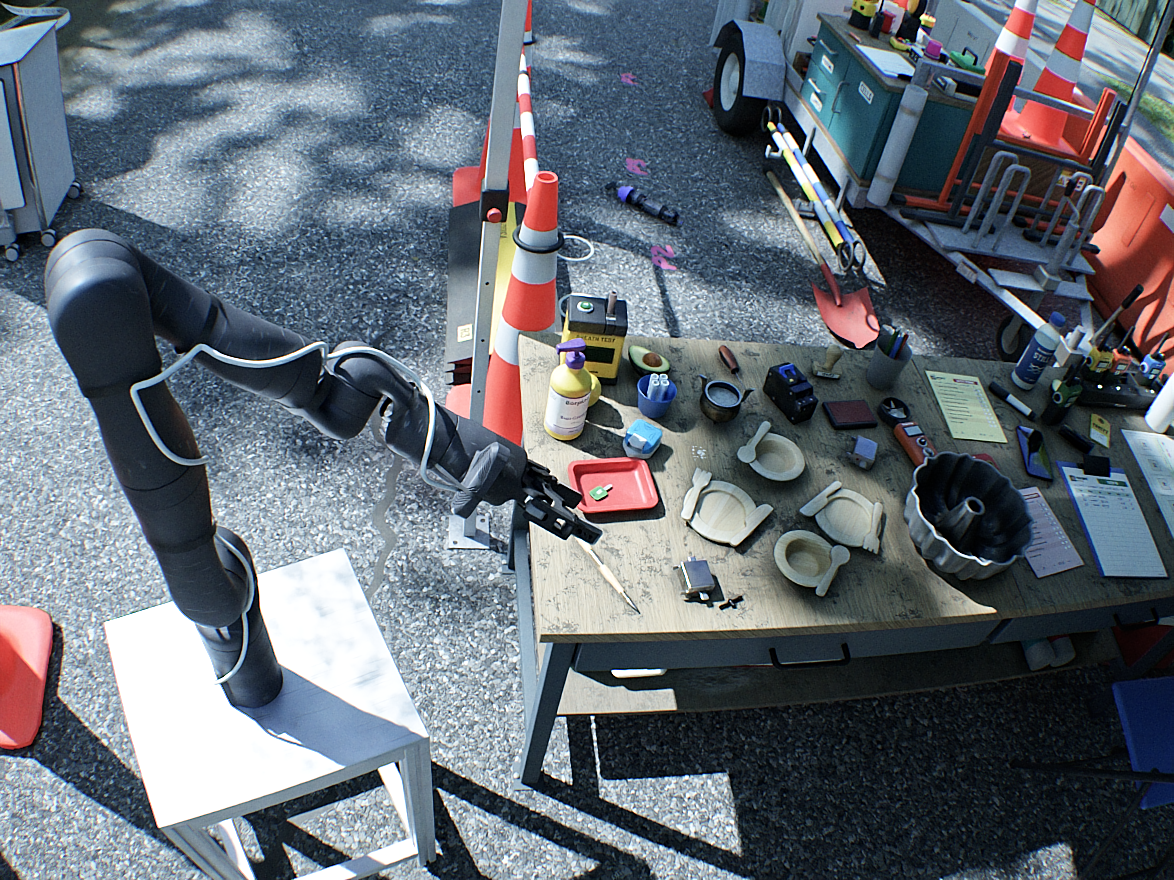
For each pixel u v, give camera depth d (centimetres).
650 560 137.7
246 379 75.4
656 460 153.0
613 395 163.0
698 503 146.7
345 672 118.0
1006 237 309.9
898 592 139.6
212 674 113.7
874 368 174.3
